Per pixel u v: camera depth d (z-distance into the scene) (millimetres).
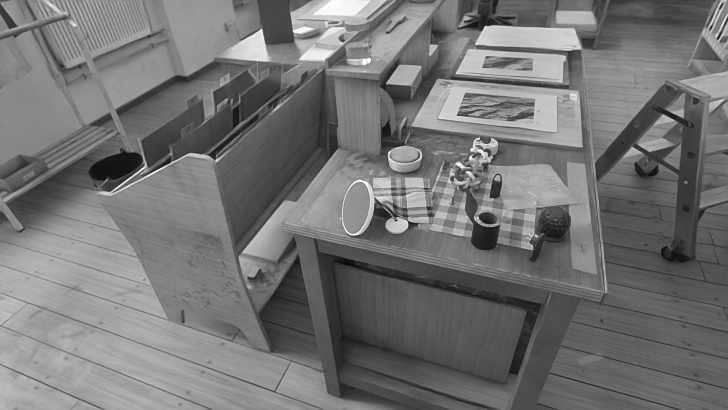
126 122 3650
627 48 4367
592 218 1020
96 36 3359
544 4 5871
